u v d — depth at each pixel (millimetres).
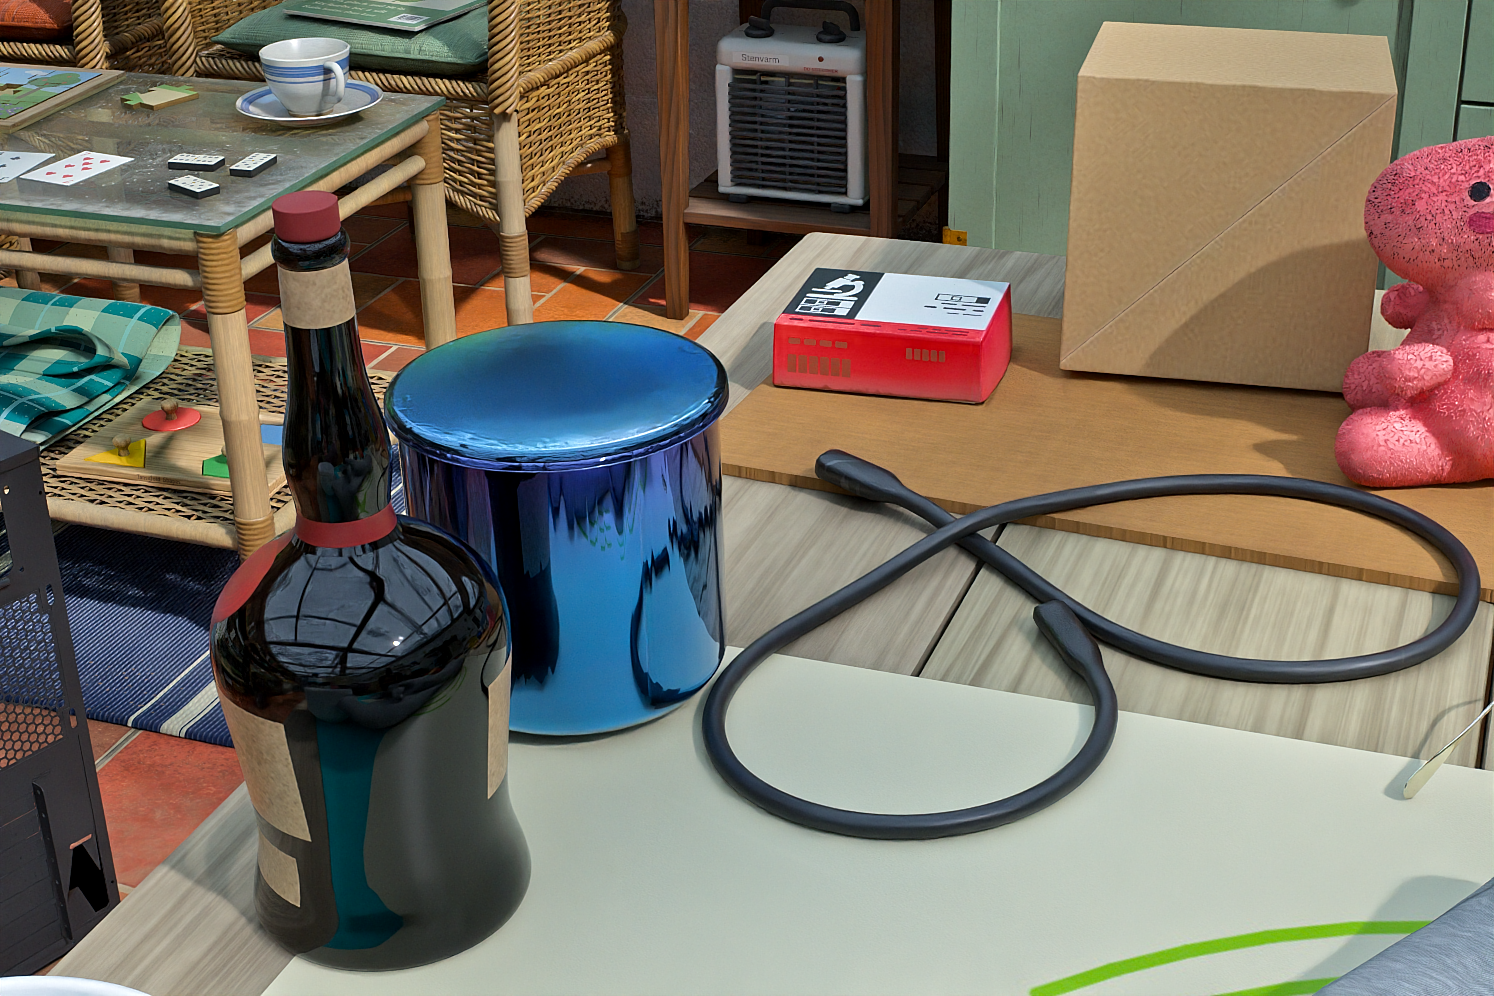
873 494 656
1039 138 2488
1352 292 705
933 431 705
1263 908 480
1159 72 704
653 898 489
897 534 649
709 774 534
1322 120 687
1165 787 524
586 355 554
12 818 1610
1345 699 560
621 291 2995
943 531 628
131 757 1960
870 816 506
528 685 533
